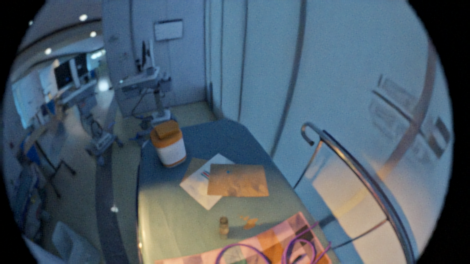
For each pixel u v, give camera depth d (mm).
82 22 1695
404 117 160
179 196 481
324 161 537
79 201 900
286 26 520
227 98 1621
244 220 419
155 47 1812
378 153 275
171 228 381
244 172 579
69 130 1987
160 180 529
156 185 509
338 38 310
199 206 457
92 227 744
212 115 2362
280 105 772
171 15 1549
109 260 563
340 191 449
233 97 1438
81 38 2467
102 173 1289
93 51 9543
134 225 913
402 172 171
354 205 367
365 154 330
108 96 3457
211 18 1486
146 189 488
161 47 1853
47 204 584
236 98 1368
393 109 198
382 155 258
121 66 1745
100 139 1360
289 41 548
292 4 412
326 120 494
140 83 1251
